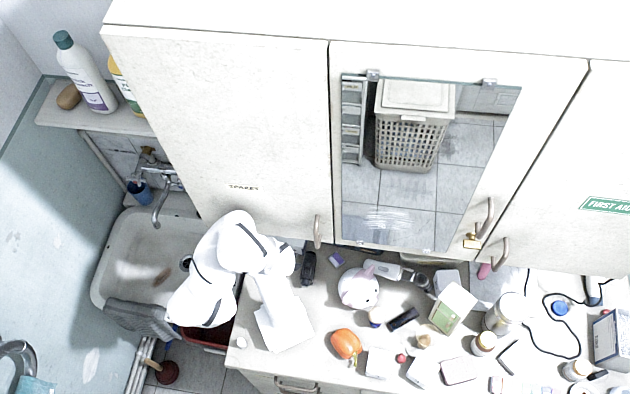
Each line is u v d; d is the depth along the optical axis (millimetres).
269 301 1276
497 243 986
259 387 1934
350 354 1399
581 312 1481
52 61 1338
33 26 1229
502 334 1389
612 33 591
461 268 1572
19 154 1337
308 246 1641
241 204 1023
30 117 1364
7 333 1362
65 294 1615
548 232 914
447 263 1526
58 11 1170
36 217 1434
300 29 626
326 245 1639
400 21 622
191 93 728
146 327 1764
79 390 1756
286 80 669
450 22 616
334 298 1548
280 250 996
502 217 894
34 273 1450
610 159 702
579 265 1012
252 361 1469
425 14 626
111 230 1864
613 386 1376
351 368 1442
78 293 1690
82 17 1175
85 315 1747
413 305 1523
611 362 1335
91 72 1197
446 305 1315
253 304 1554
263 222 1083
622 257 952
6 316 1352
